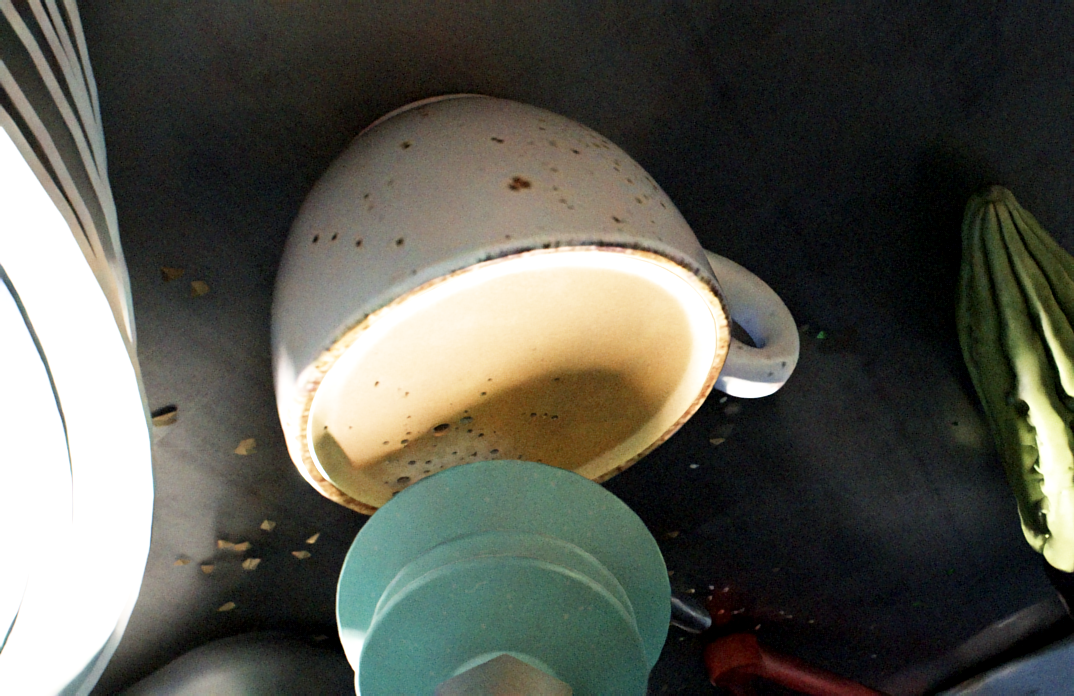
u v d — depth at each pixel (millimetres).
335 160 185
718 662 407
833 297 288
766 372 218
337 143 196
